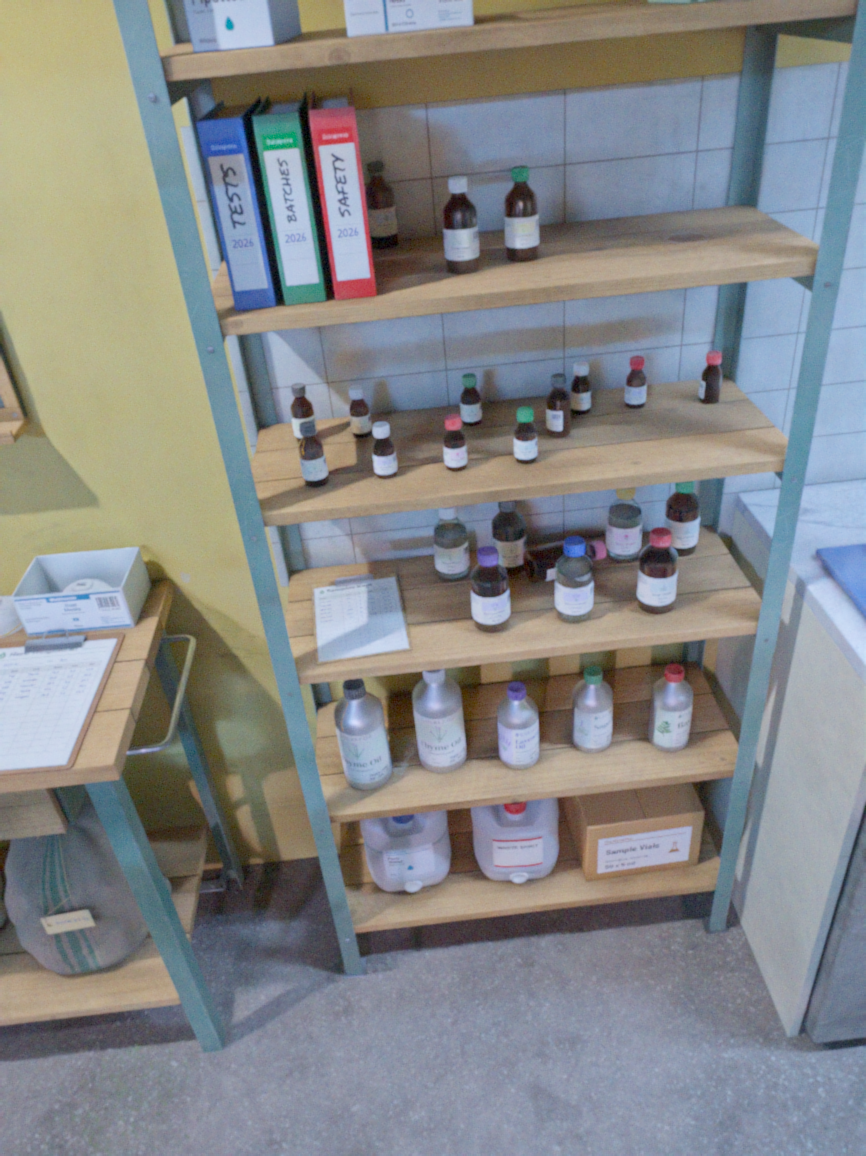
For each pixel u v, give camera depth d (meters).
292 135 1.007
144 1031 1.822
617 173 1.330
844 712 1.327
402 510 1.264
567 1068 1.696
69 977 1.717
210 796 1.905
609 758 1.673
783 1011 1.720
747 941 1.881
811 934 1.543
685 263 1.131
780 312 1.472
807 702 1.454
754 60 1.255
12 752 1.301
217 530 1.620
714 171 1.339
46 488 1.546
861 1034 1.647
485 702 1.827
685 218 1.319
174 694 1.784
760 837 1.741
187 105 1.203
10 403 1.430
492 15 1.147
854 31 0.965
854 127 1.020
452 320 1.436
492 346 1.465
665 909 1.959
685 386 1.498
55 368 1.428
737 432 1.343
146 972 1.712
